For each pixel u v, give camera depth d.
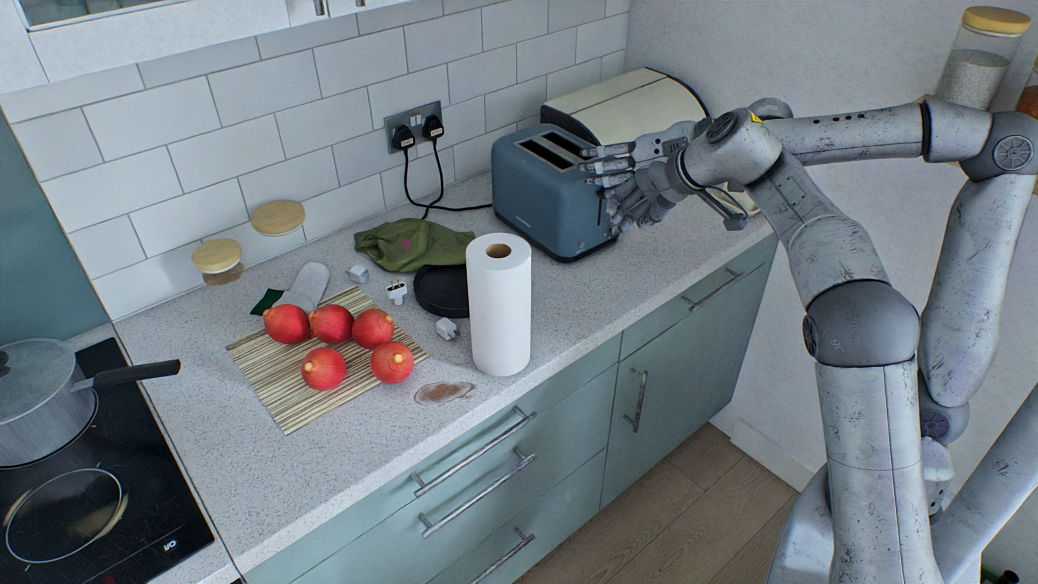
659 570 1.747
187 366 1.108
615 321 1.193
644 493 1.936
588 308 1.219
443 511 1.191
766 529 1.838
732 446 2.068
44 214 1.042
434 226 1.412
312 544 0.984
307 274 1.301
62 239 1.078
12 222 1.017
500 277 0.951
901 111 0.820
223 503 0.897
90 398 1.015
